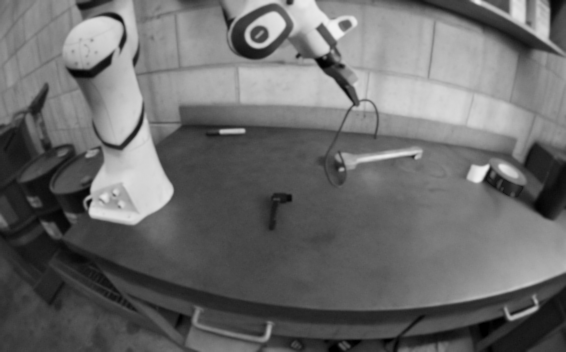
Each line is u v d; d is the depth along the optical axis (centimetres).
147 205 42.4
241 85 77.5
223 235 39.3
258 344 80.6
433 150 68.9
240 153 65.3
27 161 82.6
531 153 65.3
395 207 45.1
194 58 73.5
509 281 24.9
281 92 77.1
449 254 33.2
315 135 76.2
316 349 78.3
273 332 38.9
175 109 85.5
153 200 43.4
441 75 63.4
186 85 79.5
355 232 39.7
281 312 29.6
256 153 65.3
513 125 64.3
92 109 30.0
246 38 33.0
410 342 74.5
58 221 75.9
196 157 63.7
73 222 61.7
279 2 31.5
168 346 86.3
